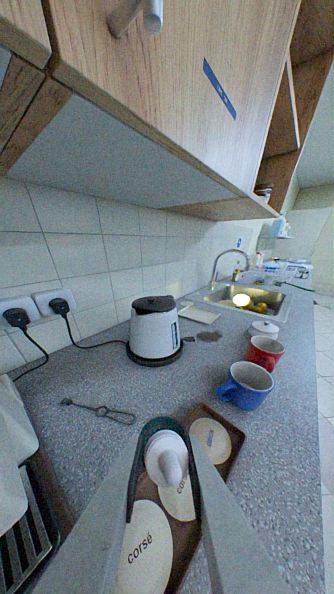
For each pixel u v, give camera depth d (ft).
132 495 0.235
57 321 1.529
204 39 0.555
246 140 1.002
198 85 0.602
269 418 1.021
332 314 7.804
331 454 2.686
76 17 0.329
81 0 0.326
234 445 0.879
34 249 1.208
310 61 1.855
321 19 1.517
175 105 0.561
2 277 1.130
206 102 0.659
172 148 0.655
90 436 0.921
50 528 0.582
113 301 1.952
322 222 8.242
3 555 0.533
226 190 1.195
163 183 1.056
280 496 0.710
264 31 0.769
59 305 1.283
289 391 1.204
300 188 9.345
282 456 0.841
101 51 0.374
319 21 1.531
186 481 0.731
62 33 0.323
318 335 6.063
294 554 0.579
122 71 0.417
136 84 0.451
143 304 1.330
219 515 0.195
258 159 1.239
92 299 1.727
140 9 0.337
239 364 1.164
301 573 0.546
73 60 0.347
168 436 0.310
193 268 3.161
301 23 1.546
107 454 0.845
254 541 0.172
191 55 0.540
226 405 1.099
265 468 0.797
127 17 0.348
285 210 8.447
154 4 0.308
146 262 2.136
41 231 1.201
